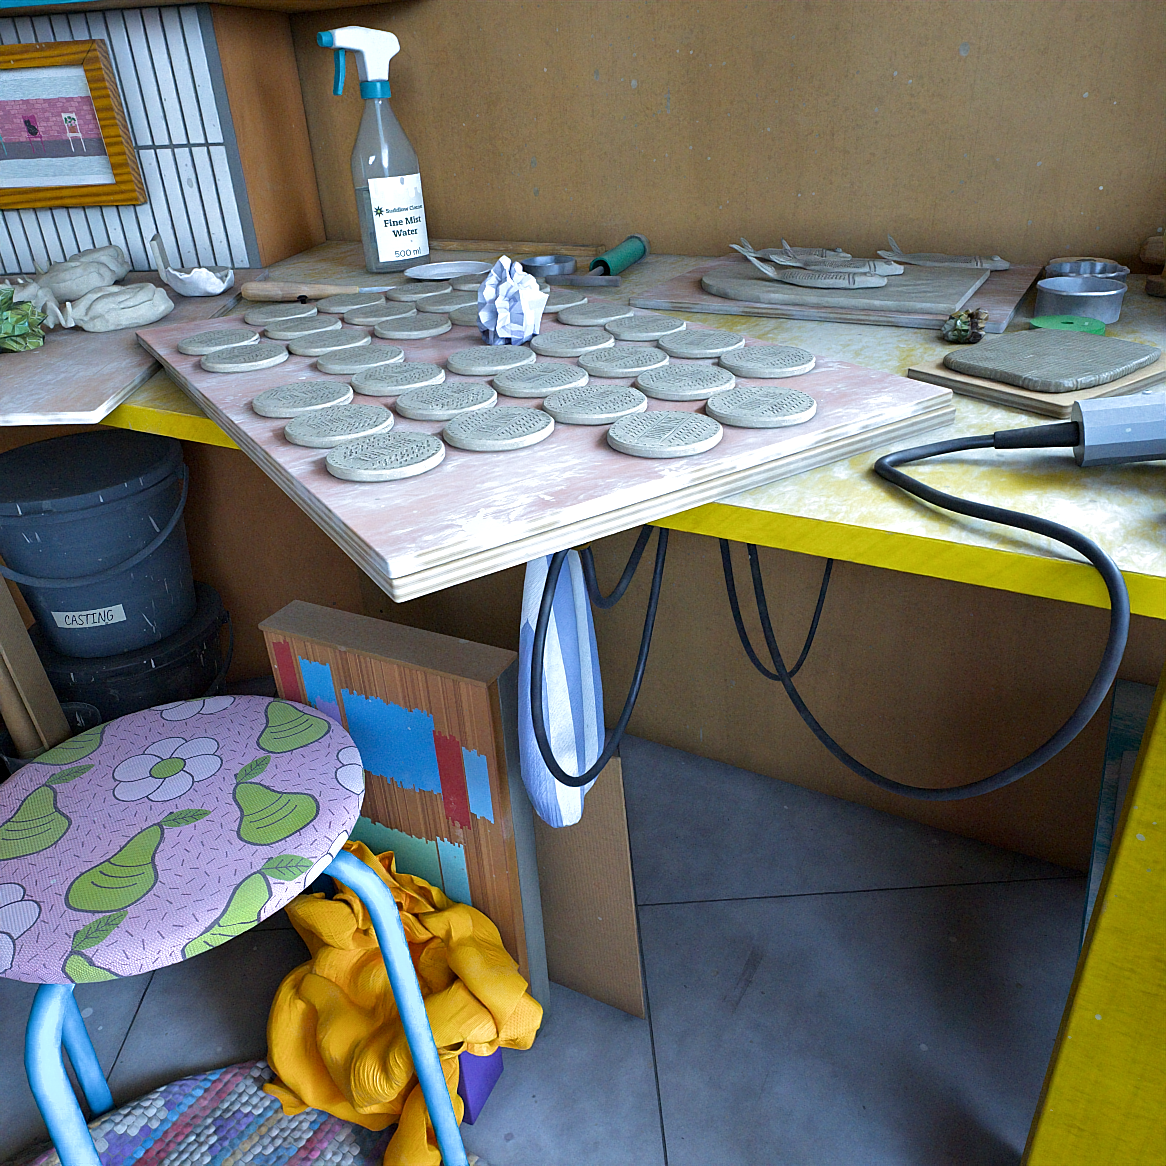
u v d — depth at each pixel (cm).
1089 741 114.7
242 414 58.3
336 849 70.6
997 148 92.9
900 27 92.5
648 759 147.3
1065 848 122.6
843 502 47.0
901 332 75.9
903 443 53.8
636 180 112.5
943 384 62.0
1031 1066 99.6
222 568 162.5
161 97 111.0
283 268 118.6
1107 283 77.8
